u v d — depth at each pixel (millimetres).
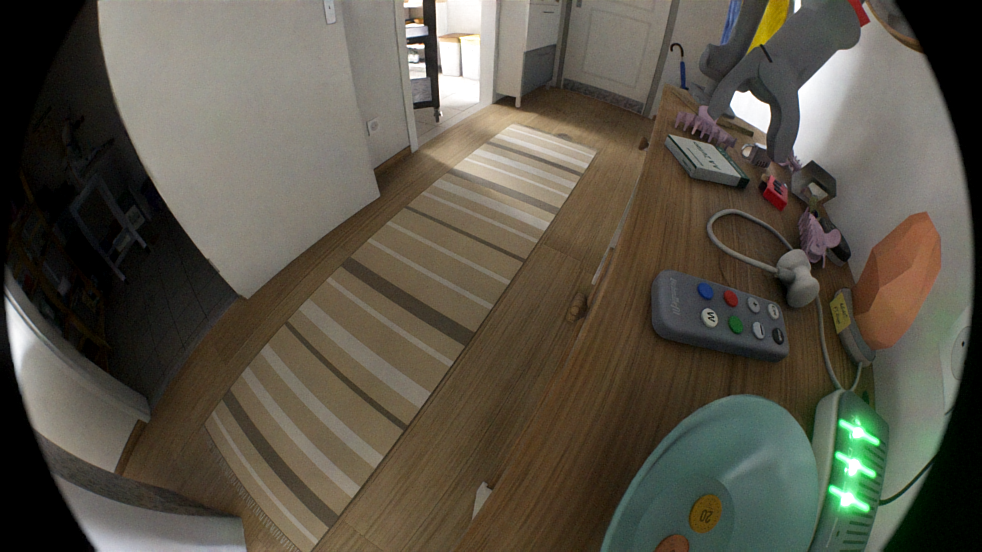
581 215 1423
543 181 1577
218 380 811
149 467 455
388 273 1168
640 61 2017
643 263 199
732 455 98
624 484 111
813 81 324
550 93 2536
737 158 339
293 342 953
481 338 1015
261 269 1057
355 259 1208
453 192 1494
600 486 112
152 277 1078
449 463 752
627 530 85
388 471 721
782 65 150
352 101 1030
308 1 609
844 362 131
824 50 102
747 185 288
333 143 1074
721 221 236
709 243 215
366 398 856
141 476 399
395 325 1028
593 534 96
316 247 1252
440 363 948
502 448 787
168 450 554
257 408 776
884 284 92
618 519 69
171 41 312
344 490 661
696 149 294
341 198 1265
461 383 913
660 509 96
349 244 1267
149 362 764
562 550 92
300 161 989
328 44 788
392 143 1577
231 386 805
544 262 1231
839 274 201
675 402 136
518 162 1688
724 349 148
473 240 1290
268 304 1050
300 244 1189
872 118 138
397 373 918
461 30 2645
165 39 288
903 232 70
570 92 2607
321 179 1120
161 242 1267
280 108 796
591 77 2387
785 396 127
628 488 76
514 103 2306
